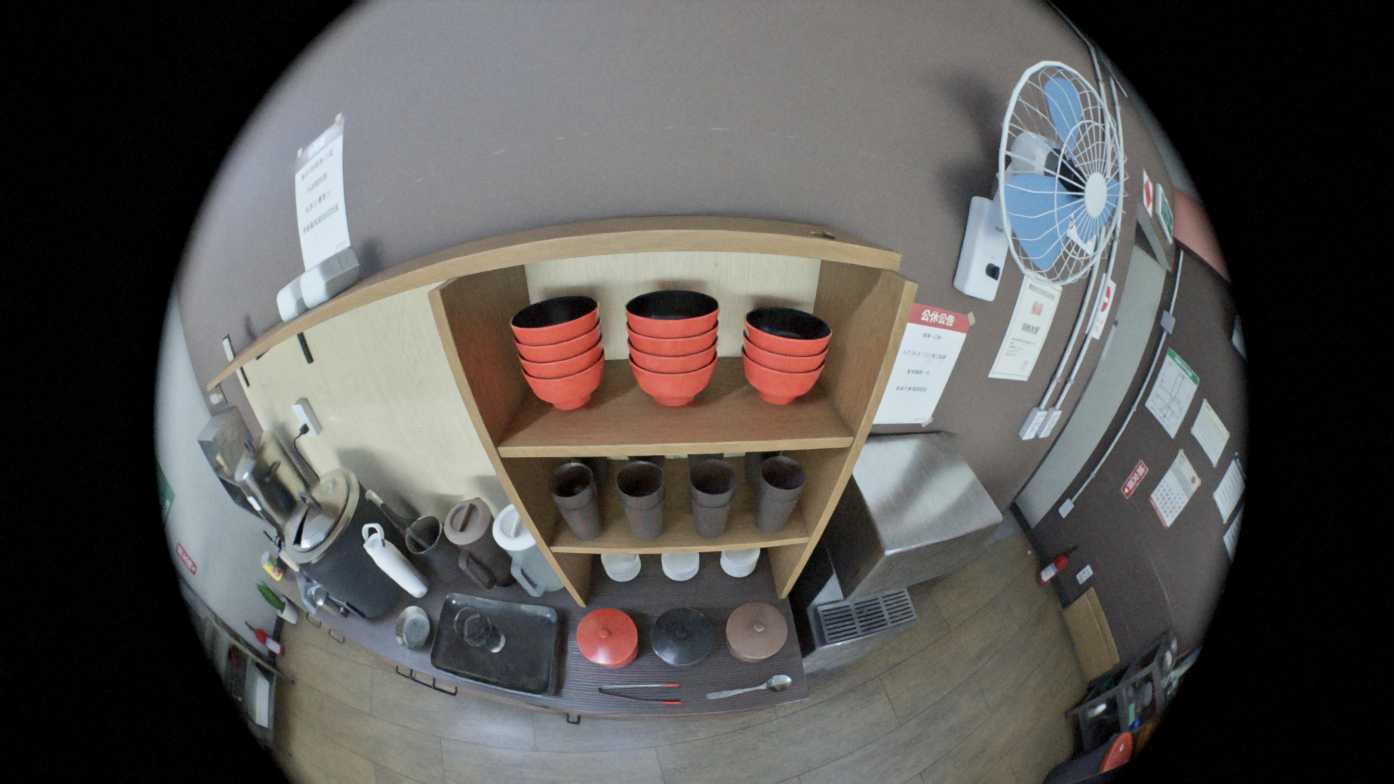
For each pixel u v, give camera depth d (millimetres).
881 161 379
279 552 472
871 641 823
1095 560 992
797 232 319
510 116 297
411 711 809
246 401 428
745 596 755
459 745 772
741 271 484
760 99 325
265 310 308
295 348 402
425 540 697
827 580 732
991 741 703
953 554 574
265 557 395
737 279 492
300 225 248
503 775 724
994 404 728
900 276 295
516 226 414
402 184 311
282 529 460
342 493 502
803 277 494
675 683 582
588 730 1012
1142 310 613
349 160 228
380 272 362
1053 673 839
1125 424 864
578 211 417
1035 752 479
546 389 395
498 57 218
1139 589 521
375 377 511
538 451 392
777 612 639
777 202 432
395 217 344
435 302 254
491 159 335
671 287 493
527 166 357
